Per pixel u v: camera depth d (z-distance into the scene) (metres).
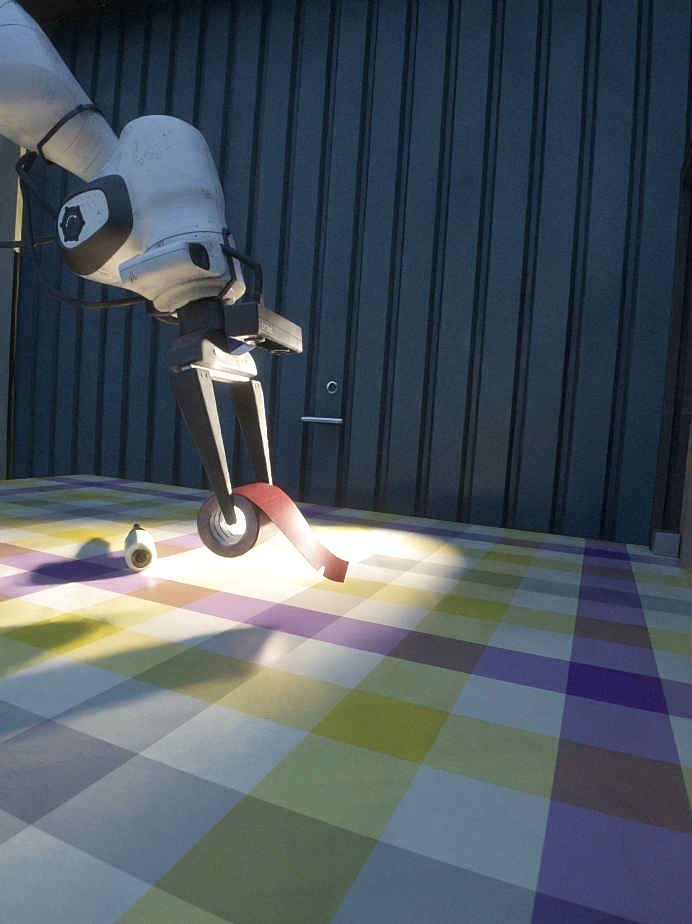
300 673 0.405
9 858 0.215
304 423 1.377
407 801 0.271
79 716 0.325
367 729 0.336
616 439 1.118
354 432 1.323
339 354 1.330
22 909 0.192
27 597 0.518
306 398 1.373
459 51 1.191
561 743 0.331
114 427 1.610
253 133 1.398
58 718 0.321
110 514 0.949
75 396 1.674
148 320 1.547
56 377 1.711
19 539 0.732
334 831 0.247
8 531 0.772
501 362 1.187
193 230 0.523
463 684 0.404
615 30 1.069
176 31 1.493
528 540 0.965
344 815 0.258
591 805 0.274
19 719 0.316
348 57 1.290
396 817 0.259
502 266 1.178
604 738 0.338
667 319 1.062
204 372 0.502
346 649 0.454
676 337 0.912
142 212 0.533
